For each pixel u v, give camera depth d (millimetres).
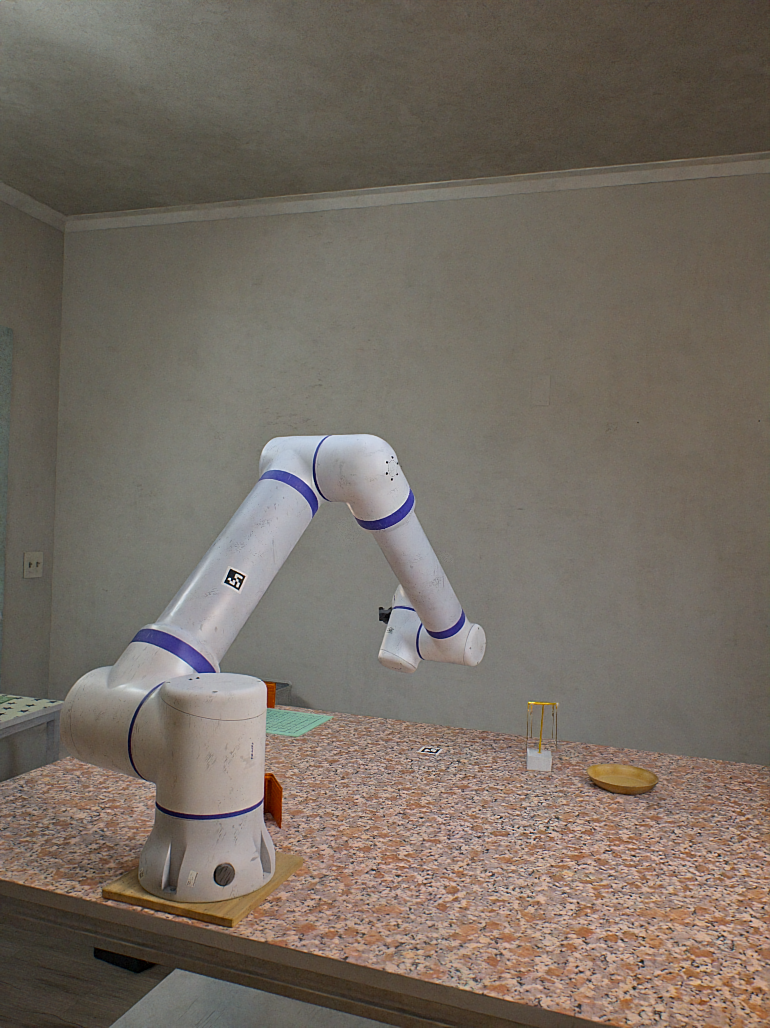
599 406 2991
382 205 3249
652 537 2929
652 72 2325
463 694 3123
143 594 3547
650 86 2400
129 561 3570
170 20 2151
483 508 3112
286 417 3360
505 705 3075
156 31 2203
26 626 3540
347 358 3285
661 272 2934
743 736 2830
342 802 1571
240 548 1467
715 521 2867
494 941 1075
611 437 2976
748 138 2702
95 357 3639
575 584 3006
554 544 3031
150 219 3550
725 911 1179
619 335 2974
